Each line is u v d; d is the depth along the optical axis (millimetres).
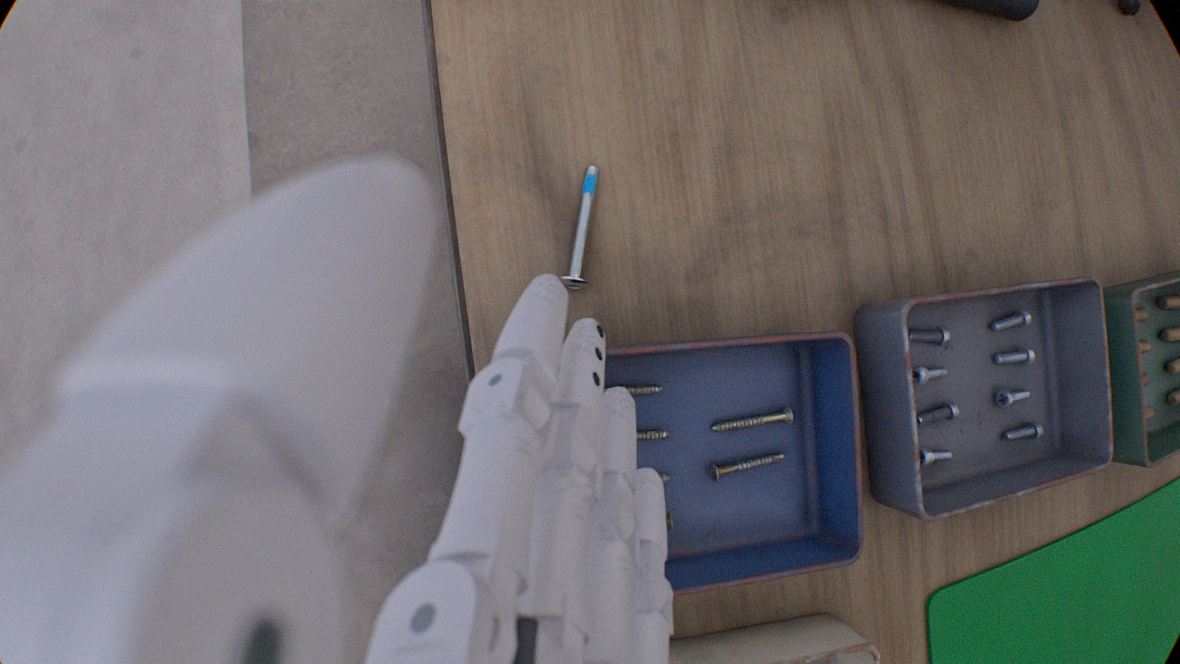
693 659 224
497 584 74
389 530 932
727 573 219
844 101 259
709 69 248
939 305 263
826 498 243
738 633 242
